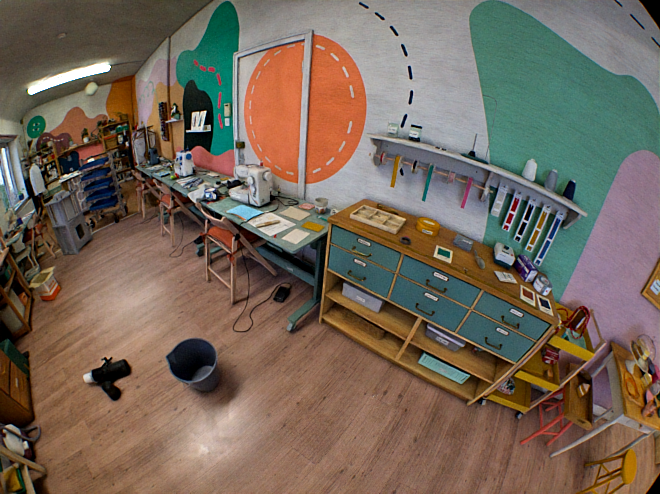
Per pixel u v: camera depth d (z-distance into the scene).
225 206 1.691
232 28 1.487
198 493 0.638
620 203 0.436
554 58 0.415
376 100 1.177
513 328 0.784
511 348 0.813
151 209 3.373
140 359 1.257
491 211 0.984
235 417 1.076
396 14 0.804
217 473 0.768
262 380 1.309
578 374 0.694
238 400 1.172
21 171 1.944
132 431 0.816
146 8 1.089
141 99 3.649
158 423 0.923
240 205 1.682
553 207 0.760
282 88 1.536
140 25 1.414
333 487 0.771
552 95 0.535
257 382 1.293
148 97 3.301
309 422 1.100
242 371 1.346
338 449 0.963
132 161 4.756
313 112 1.479
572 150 0.581
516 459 0.679
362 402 1.215
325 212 1.671
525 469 0.587
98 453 0.587
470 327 0.942
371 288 1.262
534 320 0.699
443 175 1.070
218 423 1.024
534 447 0.691
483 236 1.117
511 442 0.798
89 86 2.479
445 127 1.011
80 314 1.415
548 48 0.406
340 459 0.912
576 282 0.760
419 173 1.229
